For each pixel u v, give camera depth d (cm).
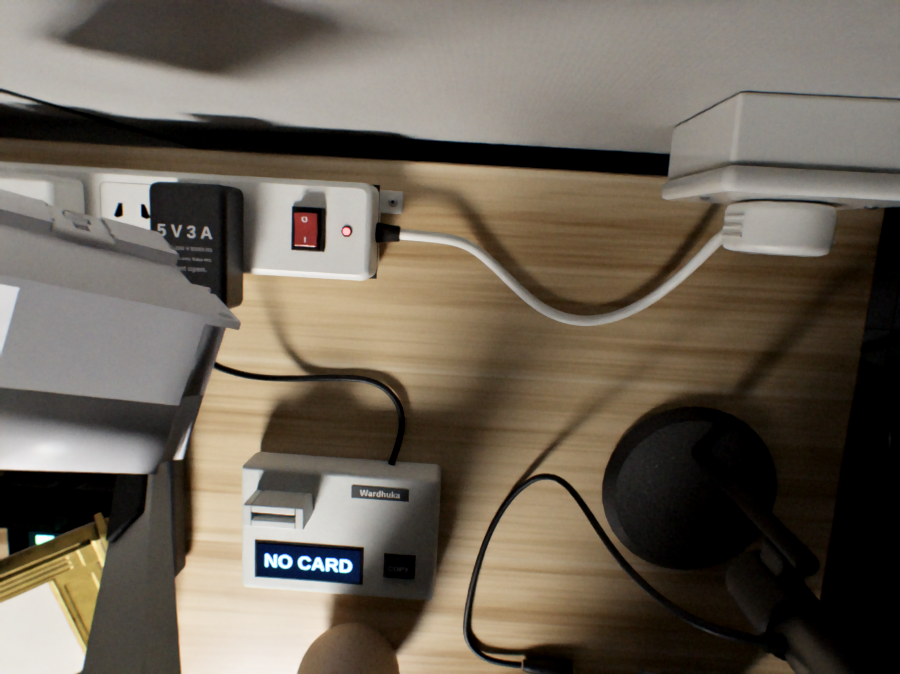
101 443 14.4
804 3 13.7
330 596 43.9
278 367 41.3
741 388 40.7
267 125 37.4
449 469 42.1
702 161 25.1
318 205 36.0
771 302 39.8
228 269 34.1
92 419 14.1
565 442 41.6
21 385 13.1
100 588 14.4
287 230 36.3
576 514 42.4
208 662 45.0
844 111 21.8
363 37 18.2
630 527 41.1
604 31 16.3
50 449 13.8
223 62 22.2
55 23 18.7
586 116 28.5
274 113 32.8
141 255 19.6
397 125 34.5
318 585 40.5
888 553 137.3
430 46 18.7
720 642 43.6
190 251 33.5
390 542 39.9
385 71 22.2
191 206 33.1
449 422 41.6
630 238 39.4
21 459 13.6
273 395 41.6
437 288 40.2
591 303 40.1
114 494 16.3
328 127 36.8
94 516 36.0
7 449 13.3
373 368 41.1
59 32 19.7
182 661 45.0
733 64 18.7
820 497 41.8
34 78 27.4
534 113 28.5
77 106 34.6
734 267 39.5
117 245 19.1
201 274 33.6
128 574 13.9
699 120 25.8
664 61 18.8
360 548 39.9
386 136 39.3
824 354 40.2
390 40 18.3
